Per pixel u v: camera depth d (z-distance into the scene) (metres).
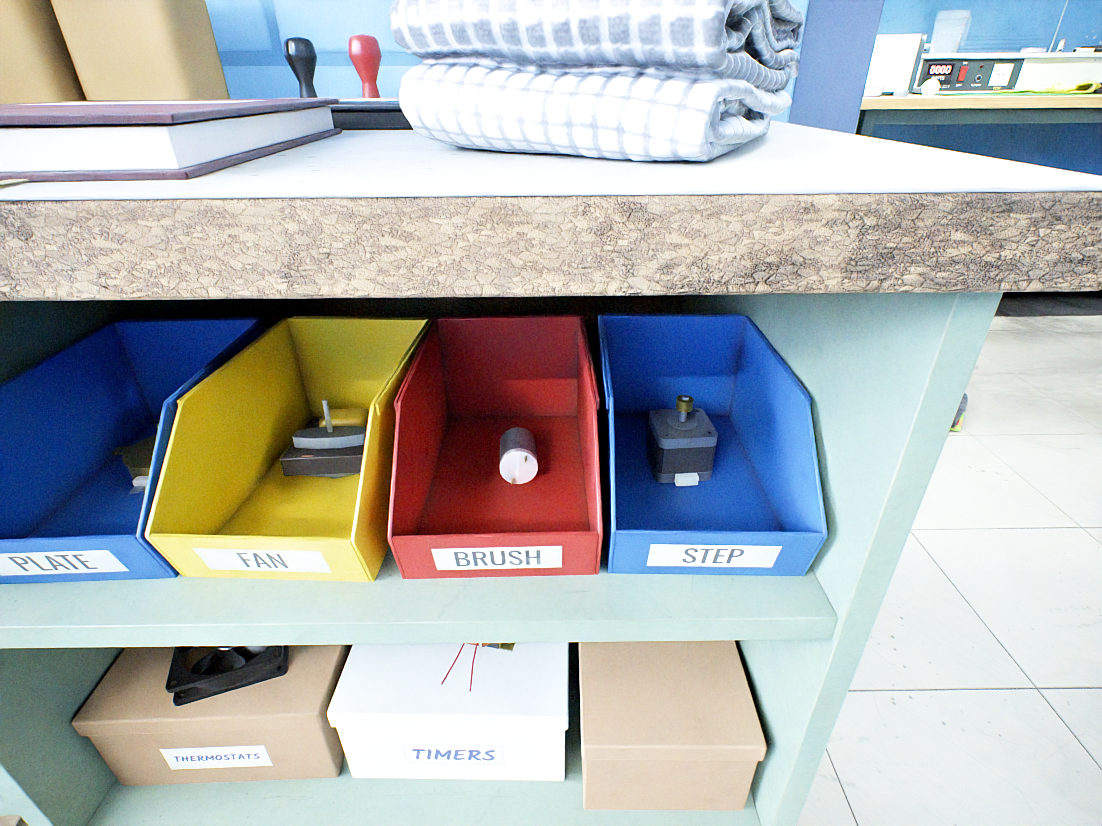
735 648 0.474
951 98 1.912
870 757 0.885
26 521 0.374
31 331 0.402
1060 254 0.184
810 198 0.176
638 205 0.176
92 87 0.486
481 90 0.235
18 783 0.390
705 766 0.420
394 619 0.318
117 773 0.459
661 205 0.176
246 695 0.441
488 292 0.189
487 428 0.488
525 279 0.187
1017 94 2.024
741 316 0.459
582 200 0.175
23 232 0.178
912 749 0.895
